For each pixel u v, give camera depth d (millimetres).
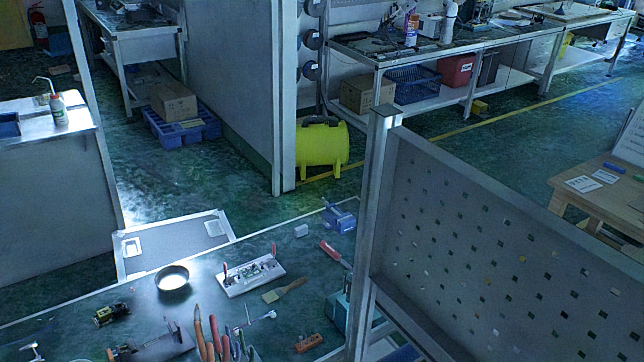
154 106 4078
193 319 1420
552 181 2253
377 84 3607
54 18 6042
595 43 6881
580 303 589
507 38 4260
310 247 1718
